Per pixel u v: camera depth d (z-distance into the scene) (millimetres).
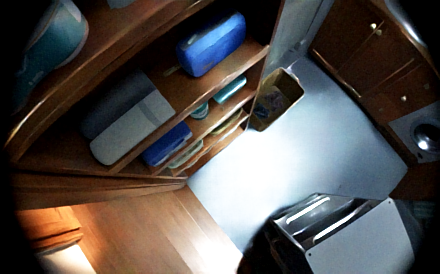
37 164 305
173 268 1519
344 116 1721
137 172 721
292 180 1628
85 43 274
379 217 736
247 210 1593
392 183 1593
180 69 613
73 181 434
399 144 1557
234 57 616
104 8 286
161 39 546
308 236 983
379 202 802
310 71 1813
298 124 1718
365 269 699
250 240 1547
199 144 1223
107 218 1607
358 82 1523
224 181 1642
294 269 932
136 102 551
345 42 1375
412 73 1068
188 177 1574
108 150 492
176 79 607
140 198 1634
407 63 1065
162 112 516
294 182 1625
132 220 1600
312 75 1804
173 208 1612
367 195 1583
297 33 980
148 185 871
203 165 1607
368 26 1136
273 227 1561
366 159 1641
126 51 268
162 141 791
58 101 247
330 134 1693
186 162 1209
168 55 621
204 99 586
